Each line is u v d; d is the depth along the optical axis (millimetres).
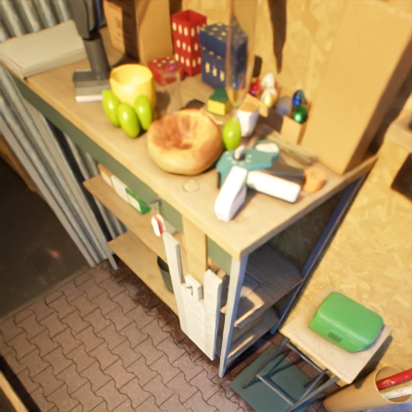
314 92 535
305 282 956
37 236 1534
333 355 610
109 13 577
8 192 1651
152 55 608
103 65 529
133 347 1318
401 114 460
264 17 508
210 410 1226
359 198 615
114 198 993
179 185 468
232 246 428
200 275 613
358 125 421
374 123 430
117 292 1427
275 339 1371
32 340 1309
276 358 1320
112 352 1304
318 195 476
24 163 912
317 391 758
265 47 543
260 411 1223
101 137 510
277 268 909
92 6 442
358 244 697
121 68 488
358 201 621
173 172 466
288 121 502
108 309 1388
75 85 547
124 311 1387
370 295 780
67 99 549
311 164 506
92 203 1203
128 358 1296
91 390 1234
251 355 1333
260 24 521
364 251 698
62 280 1433
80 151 1011
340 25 355
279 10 483
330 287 678
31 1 661
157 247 918
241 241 427
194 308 748
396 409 1270
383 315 793
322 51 480
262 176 437
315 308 653
